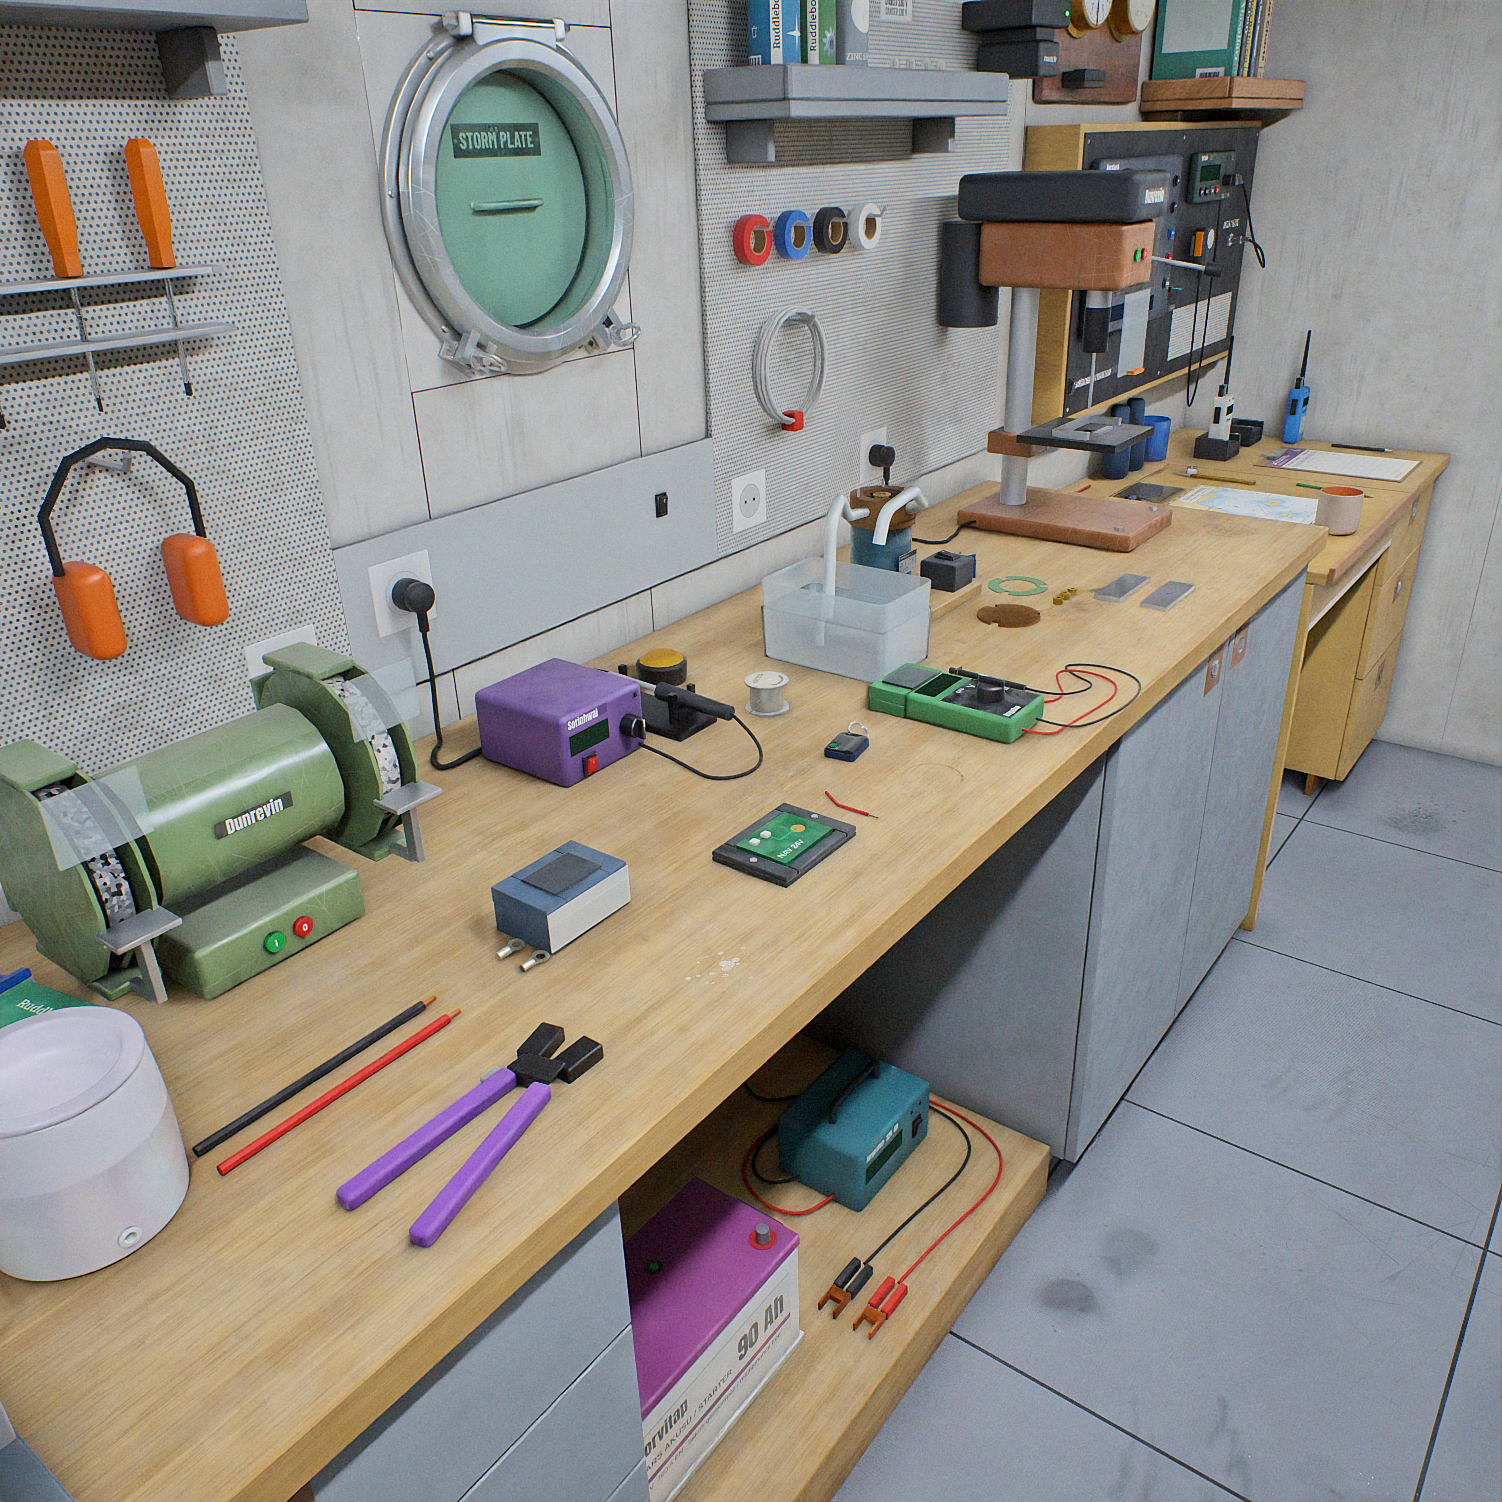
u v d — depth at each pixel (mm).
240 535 1216
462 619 1470
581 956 1062
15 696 1083
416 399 1355
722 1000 1002
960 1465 1557
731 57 1603
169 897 983
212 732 1042
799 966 1041
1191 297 2861
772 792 1321
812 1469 1454
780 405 1869
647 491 1677
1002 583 1917
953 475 2384
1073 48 2307
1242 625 1914
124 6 893
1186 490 2763
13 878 986
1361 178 2903
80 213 1030
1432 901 2656
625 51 1472
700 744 1432
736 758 1396
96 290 1055
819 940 1074
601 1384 949
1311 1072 2186
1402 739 3320
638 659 1601
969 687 1477
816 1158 1806
